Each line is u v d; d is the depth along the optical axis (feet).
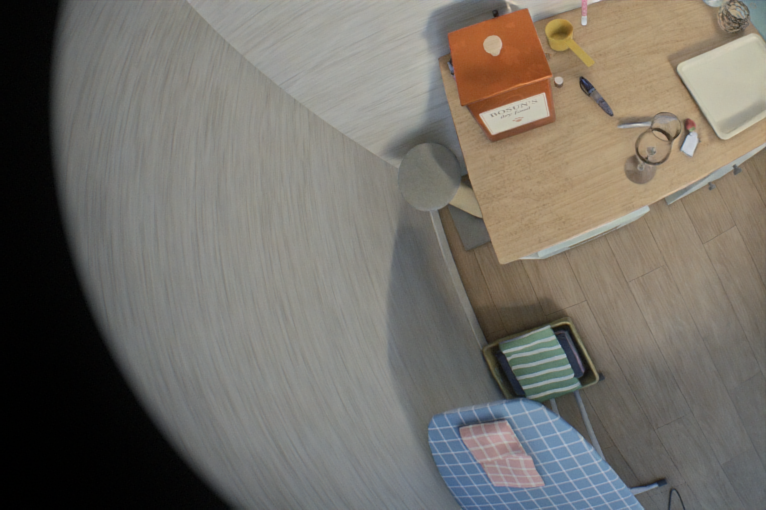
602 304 4.269
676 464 2.996
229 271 0.861
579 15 2.797
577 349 3.950
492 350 3.696
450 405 2.166
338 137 2.698
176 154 0.734
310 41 1.793
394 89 2.686
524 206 2.136
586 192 2.187
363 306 1.952
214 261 0.783
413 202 2.841
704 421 3.364
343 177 2.545
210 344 0.487
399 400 1.604
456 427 1.383
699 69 2.586
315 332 1.286
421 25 2.246
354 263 2.141
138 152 0.459
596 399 3.608
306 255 1.599
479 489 1.131
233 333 0.671
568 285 4.381
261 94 1.650
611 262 4.536
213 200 0.937
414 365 2.111
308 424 0.725
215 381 0.377
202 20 1.052
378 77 2.461
